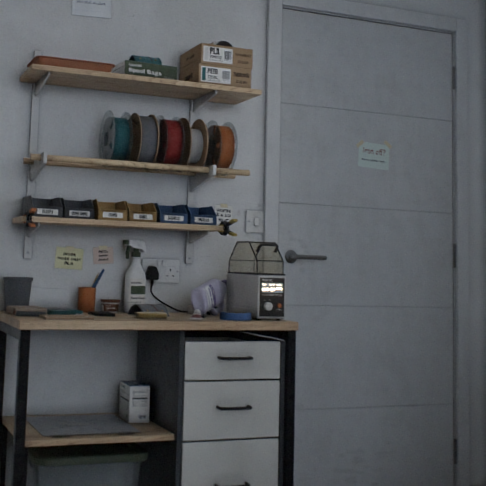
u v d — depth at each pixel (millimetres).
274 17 3320
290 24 3366
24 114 2947
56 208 2764
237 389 2667
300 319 3263
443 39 3631
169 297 3078
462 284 3527
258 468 2668
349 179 3399
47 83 2952
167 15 3176
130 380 2997
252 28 3301
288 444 2697
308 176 3333
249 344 2696
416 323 3451
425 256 3497
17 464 2391
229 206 3196
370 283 3390
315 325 3284
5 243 2883
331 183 3368
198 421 2611
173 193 3120
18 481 2387
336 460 3264
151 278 3025
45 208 2750
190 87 2942
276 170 3262
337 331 3317
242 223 3209
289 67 3347
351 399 3311
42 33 2997
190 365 2618
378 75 3495
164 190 3108
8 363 2851
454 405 3480
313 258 3235
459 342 3495
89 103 3036
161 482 2679
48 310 2722
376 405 3349
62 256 2949
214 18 3246
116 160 2854
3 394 2785
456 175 3573
